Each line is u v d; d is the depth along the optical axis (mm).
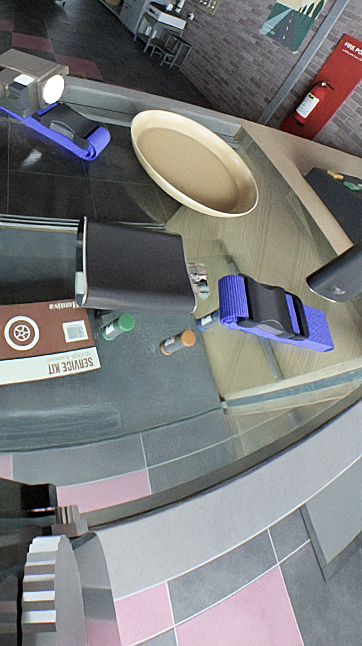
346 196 432
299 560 452
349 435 160
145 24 4474
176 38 3779
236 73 2956
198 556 101
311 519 542
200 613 374
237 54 2936
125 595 86
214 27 3325
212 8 3297
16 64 397
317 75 1923
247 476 141
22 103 367
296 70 2137
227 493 132
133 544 108
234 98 2986
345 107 1681
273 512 119
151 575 94
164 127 505
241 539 107
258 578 429
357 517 523
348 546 458
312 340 225
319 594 370
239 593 403
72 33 4008
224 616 362
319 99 1821
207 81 3473
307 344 230
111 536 111
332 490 610
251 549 495
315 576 410
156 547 106
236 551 495
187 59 3913
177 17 3900
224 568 460
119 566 98
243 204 384
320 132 1910
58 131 393
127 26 4811
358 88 1567
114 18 5686
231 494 131
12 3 4672
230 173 451
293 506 121
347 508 553
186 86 3581
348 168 712
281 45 2314
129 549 105
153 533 113
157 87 3234
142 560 100
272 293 251
